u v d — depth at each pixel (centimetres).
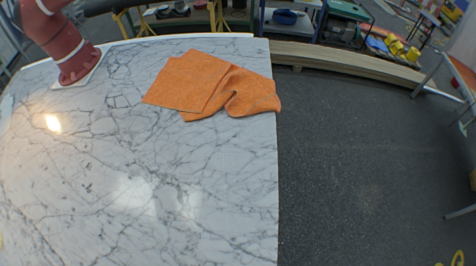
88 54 52.3
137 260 27.1
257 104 41.4
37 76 58.7
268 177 35.1
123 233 29.5
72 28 42.5
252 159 37.0
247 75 46.8
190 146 38.8
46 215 29.5
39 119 44.7
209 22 189.5
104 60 56.8
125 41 62.6
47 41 36.1
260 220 31.0
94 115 44.0
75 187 33.7
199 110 41.6
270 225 30.5
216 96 42.6
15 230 25.4
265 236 29.5
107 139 40.1
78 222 29.7
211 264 27.3
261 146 38.4
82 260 25.6
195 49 55.4
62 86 50.4
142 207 32.3
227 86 45.9
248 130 40.4
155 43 59.1
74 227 29.1
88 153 38.2
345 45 192.8
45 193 32.3
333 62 153.1
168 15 190.3
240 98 44.3
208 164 36.7
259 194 33.5
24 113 47.0
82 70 51.9
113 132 41.0
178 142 39.3
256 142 38.9
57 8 29.3
